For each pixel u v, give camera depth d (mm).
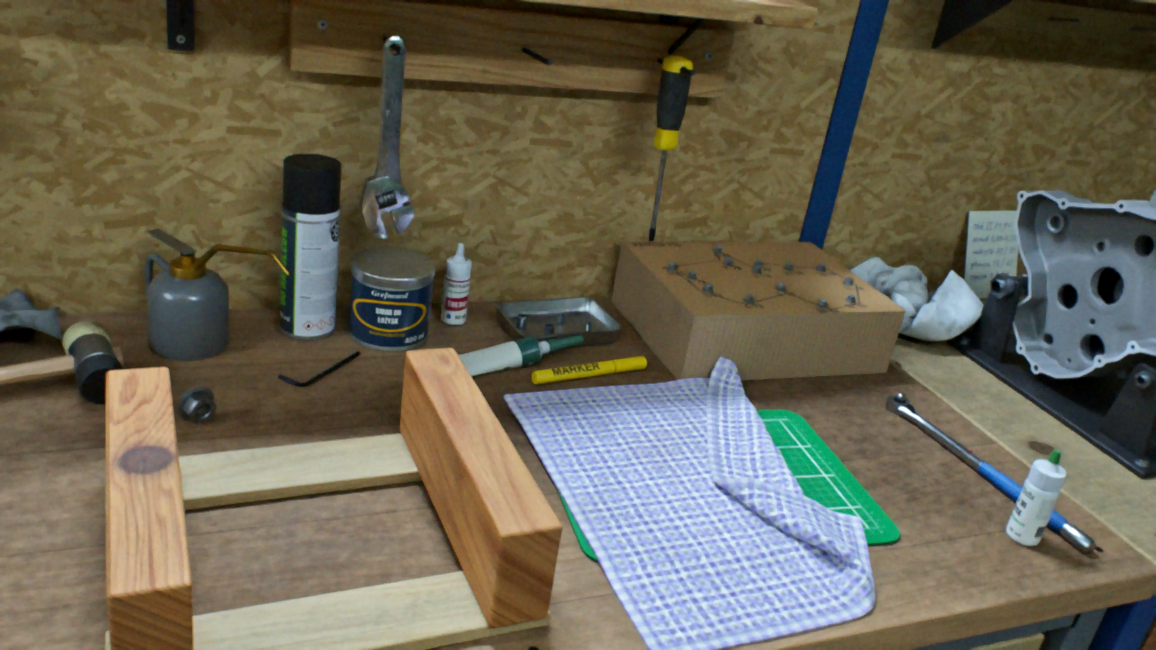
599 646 700
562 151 1151
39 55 909
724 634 726
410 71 1019
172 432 696
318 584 714
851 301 1142
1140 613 954
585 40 1075
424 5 995
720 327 1061
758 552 817
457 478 732
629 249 1194
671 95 1076
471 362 1023
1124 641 967
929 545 872
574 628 712
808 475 940
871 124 1302
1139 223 1097
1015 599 820
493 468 714
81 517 741
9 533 714
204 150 1001
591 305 1196
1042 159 1447
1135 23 1371
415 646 666
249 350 1004
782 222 1319
